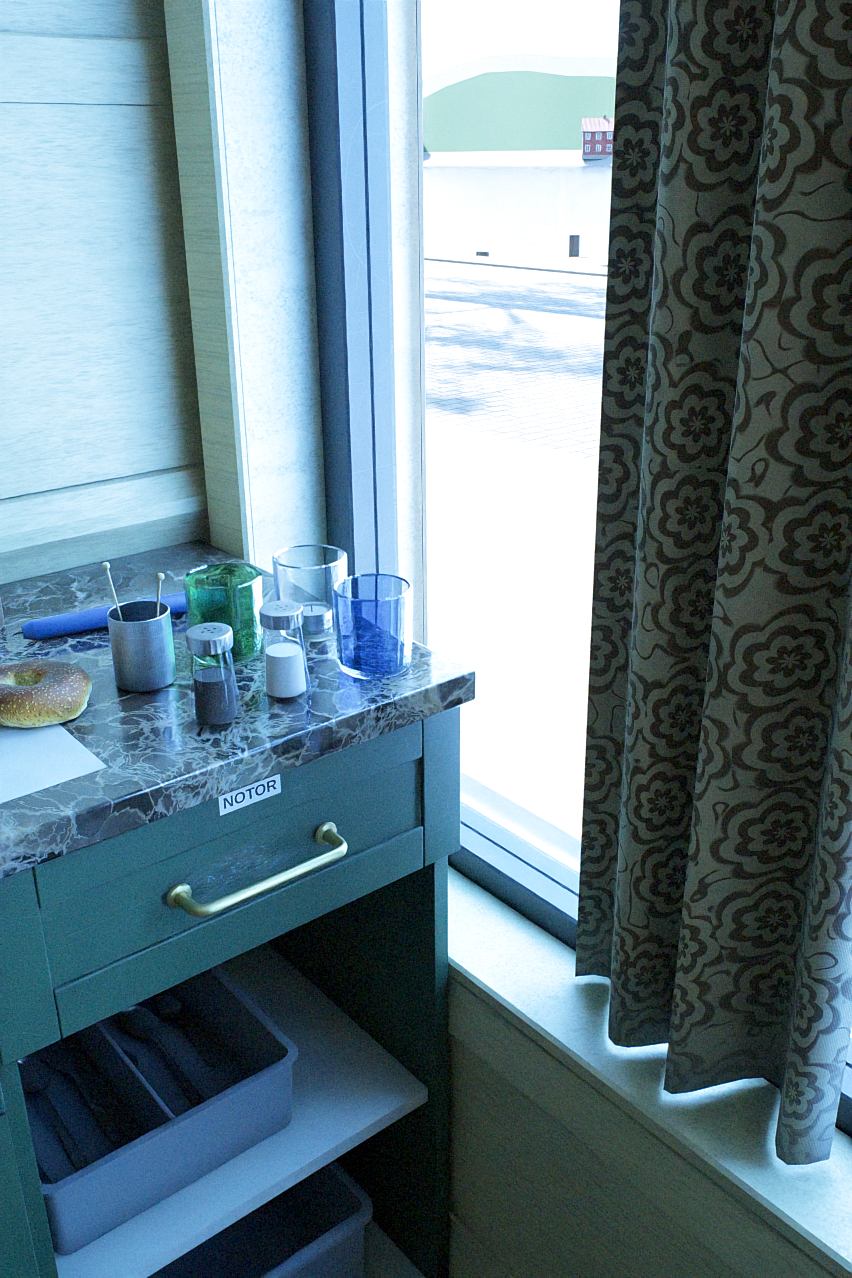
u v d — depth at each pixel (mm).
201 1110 1088
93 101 1143
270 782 925
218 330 1226
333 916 1311
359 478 1312
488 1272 1289
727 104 757
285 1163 1148
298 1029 1324
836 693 849
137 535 1310
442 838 1080
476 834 1343
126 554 1313
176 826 879
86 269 1191
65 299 1186
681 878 992
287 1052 1163
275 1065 1141
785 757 889
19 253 1144
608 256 877
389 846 1037
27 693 905
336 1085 1243
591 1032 1085
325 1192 1356
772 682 858
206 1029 1316
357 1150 1423
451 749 1051
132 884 874
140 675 967
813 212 724
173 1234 1073
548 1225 1180
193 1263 1380
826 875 827
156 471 1313
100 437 1255
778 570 821
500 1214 1250
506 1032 1139
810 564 825
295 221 1224
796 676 861
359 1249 1295
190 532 1356
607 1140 1046
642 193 860
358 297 1238
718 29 739
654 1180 1006
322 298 1256
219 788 869
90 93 1139
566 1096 1082
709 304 806
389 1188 1379
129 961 889
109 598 1185
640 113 839
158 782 835
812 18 678
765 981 977
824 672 859
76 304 1195
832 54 688
